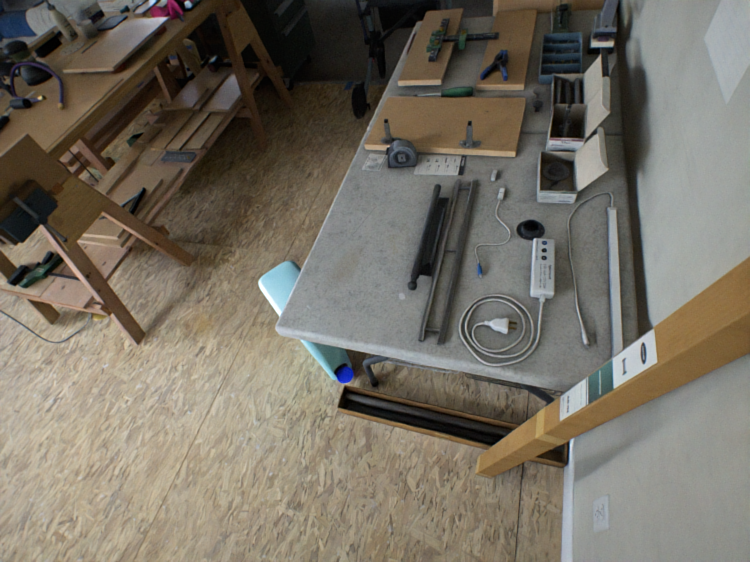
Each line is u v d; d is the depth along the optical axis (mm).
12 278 1836
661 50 960
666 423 662
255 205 2365
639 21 1207
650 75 1020
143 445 1626
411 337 863
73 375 1891
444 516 1298
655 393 549
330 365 1516
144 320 2008
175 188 2066
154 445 1617
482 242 975
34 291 1801
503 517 1268
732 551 455
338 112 2778
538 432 842
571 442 1288
